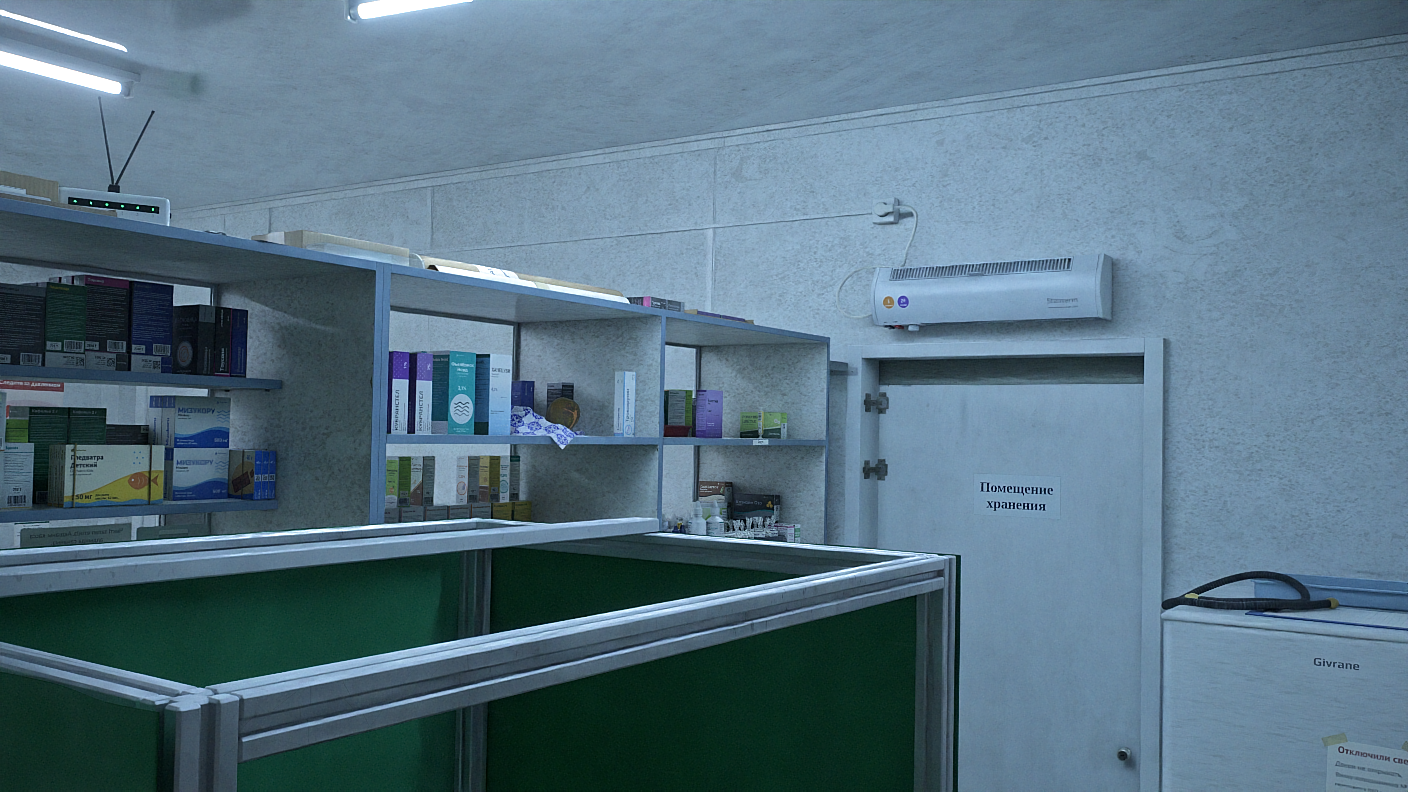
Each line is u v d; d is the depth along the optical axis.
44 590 0.817
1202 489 2.877
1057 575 3.123
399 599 1.475
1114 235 3.010
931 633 1.190
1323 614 2.308
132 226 1.589
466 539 1.148
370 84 3.215
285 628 1.347
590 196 3.942
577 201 3.971
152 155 4.128
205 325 1.968
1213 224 2.883
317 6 2.623
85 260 1.885
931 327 3.271
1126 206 2.996
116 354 1.874
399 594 1.475
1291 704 2.175
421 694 0.616
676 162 3.756
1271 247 2.811
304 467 2.019
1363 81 2.717
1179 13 2.561
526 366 2.824
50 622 1.128
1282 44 2.747
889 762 1.243
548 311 2.558
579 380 2.735
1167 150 2.946
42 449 1.832
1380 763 2.094
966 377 3.302
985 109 3.194
